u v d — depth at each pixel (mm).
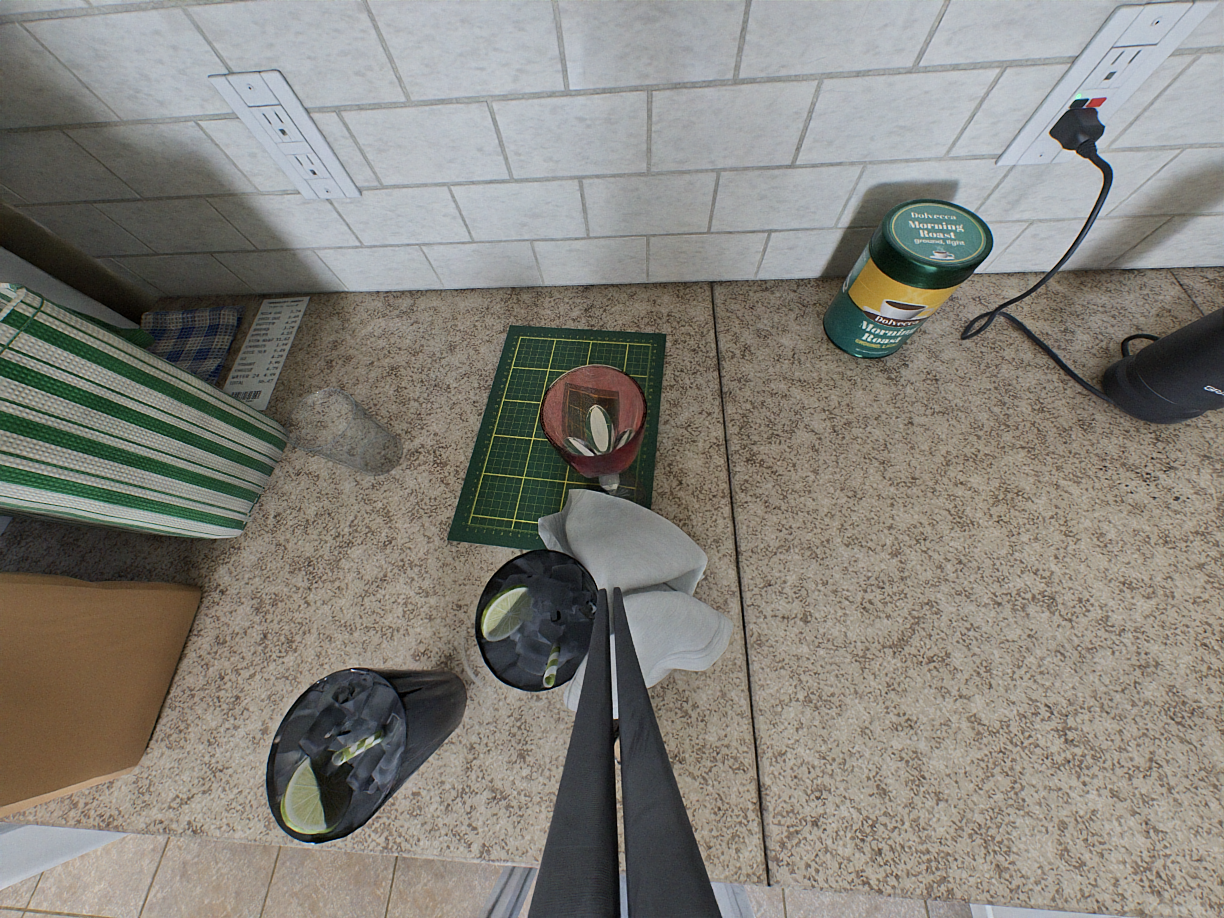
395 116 379
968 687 343
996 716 334
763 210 456
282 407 518
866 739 333
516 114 375
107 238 519
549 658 235
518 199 452
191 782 353
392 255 530
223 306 585
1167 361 389
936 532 398
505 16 313
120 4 314
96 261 566
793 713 344
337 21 319
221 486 415
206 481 400
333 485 466
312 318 581
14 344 276
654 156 405
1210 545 376
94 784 334
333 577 421
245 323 586
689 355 507
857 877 299
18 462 281
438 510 444
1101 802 307
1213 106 352
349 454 481
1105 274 515
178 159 423
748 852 309
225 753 361
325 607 408
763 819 319
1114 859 294
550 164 416
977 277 528
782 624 373
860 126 375
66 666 323
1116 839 298
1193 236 469
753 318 525
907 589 378
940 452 432
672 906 72
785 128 379
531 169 421
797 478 431
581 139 393
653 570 214
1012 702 337
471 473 457
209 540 448
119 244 528
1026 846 300
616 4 305
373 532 438
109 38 333
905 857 302
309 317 582
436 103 370
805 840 310
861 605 375
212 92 366
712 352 507
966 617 365
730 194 439
